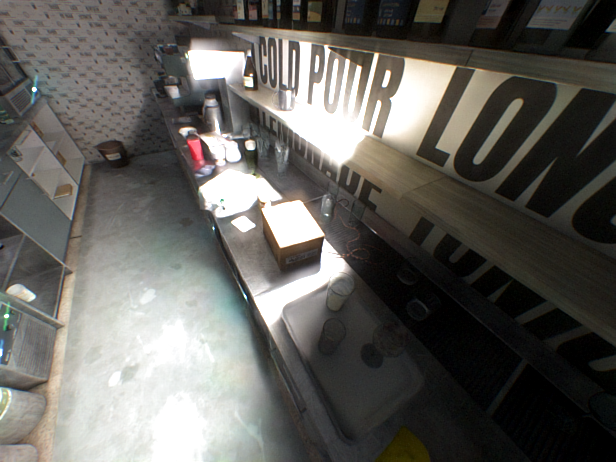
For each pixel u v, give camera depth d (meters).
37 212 1.683
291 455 1.101
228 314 1.621
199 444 1.112
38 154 2.023
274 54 1.305
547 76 0.314
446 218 0.530
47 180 2.144
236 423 1.180
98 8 2.301
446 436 0.530
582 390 0.571
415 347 0.680
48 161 2.246
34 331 1.281
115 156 2.954
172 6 2.576
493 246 0.466
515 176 0.556
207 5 1.951
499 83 0.521
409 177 0.671
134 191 2.686
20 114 1.940
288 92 1.052
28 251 1.535
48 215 1.800
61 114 2.655
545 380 0.624
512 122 0.526
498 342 0.699
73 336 1.450
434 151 0.708
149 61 2.775
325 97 1.058
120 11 2.393
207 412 1.206
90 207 2.424
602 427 0.552
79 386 1.256
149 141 3.334
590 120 0.426
